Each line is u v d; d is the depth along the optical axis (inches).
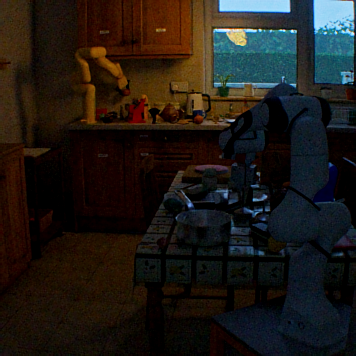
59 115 181.34
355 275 64.17
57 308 112.58
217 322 60.38
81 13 159.68
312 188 53.68
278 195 82.38
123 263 139.49
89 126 154.74
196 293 120.46
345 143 147.25
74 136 157.72
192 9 165.64
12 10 155.54
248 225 77.68
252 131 66.93
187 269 67.02
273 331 57.50
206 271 66.70
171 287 124.02
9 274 120.57
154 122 153.12
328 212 54.56
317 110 56.82
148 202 97.82
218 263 66.27
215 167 110.77
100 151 157.72
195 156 154.07
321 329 53.79
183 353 94.25
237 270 66.13
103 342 98.31
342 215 54.77
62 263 139.26
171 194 95.68
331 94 172.07
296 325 56.24
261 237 70.67
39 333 101.09
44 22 174.44
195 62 170.59
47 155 144.51
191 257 66.96
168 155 155.30
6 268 118.89
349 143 147.06
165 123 154.59
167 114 157.50
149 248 68.68
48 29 174.83
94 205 162.17
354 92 165.09
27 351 93.86
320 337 53.84
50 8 173.02
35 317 107.96
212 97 171.50
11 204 122.24
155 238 72.59
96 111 170.23
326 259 55.61
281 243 64.82
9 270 120.60
